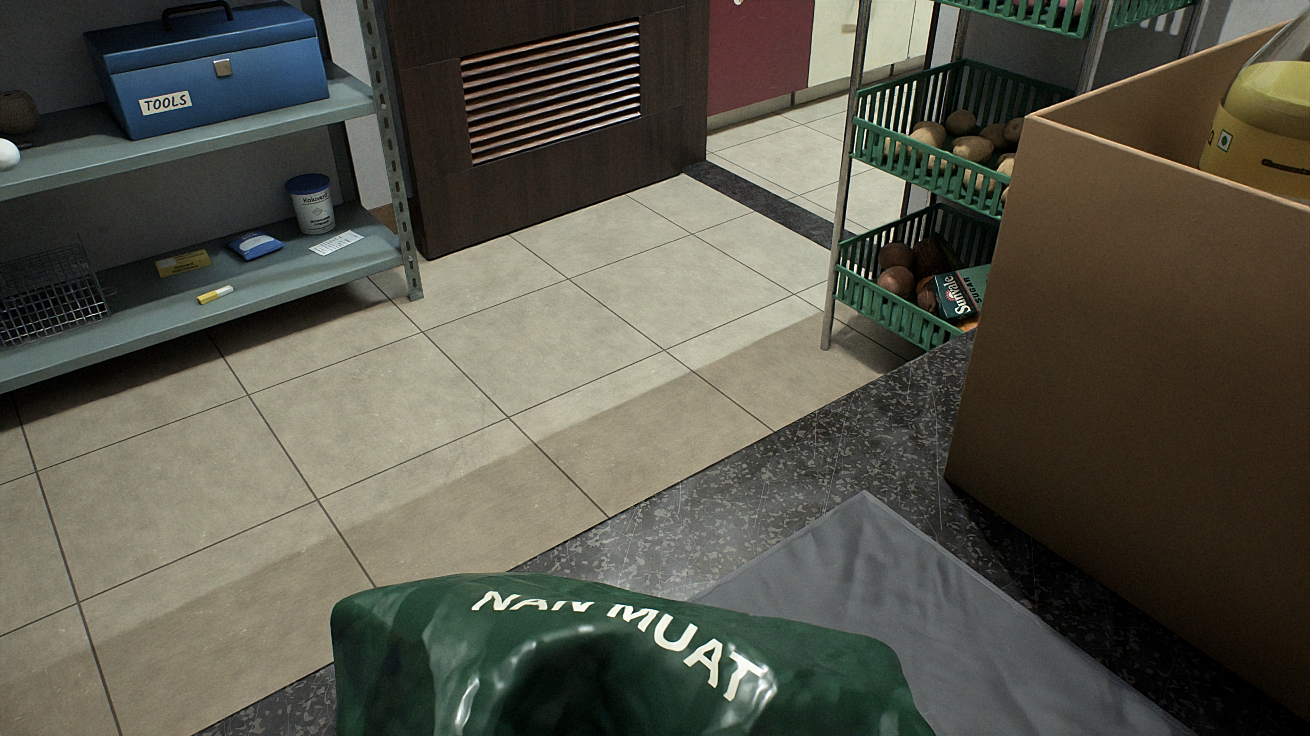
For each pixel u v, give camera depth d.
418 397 1.990
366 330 2.202
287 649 1.466
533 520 1.691
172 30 1.873
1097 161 0.372
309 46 1.957
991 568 0.453
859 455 0.521
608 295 2.323
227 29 1.876
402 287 2.361
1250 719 0.386
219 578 1.585
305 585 1.571
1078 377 0.414
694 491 0.498
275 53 1.923
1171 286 0.365
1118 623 0.426
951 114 1.902
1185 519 0.396
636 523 0.479
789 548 0.463
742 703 0.338
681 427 1.903
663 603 0.425
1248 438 0.362
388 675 0.351
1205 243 0.349
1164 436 0.391
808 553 0.461
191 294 2.087
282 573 1.593
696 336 2.172
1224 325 0.354
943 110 1.991
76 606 1.538
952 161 1.651
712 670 0.341
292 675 1.427
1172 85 0.450
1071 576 0.449
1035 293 0.417
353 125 2.387
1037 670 0.405
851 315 2.242
